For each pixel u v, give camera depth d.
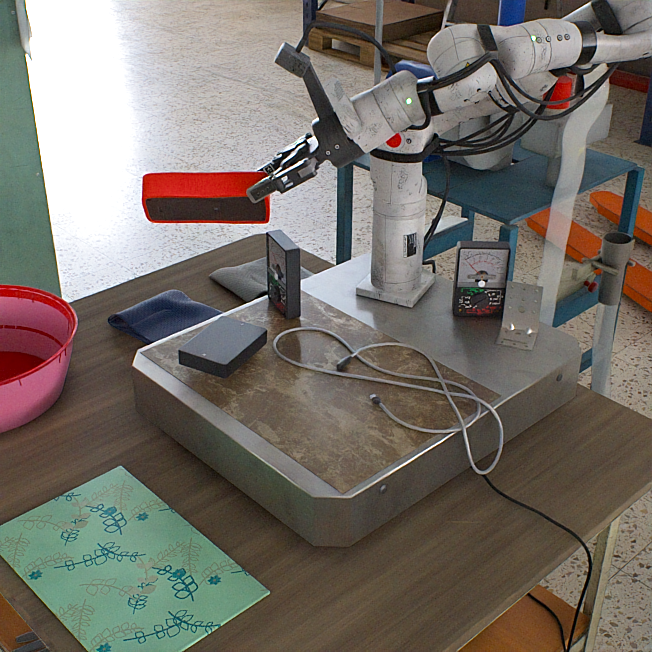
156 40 7.176
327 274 1.821
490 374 1.532
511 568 1.329
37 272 2.879
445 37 1.273
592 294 2.446
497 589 1.295
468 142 1.615
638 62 6.495
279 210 4.530
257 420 1.419
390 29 6.615
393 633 1.229
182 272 2.076
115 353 1.794
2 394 1.512
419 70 2.298
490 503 1.444
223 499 1.446
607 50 1.341
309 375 1.523
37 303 1.750
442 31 1.282
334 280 1.801
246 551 1.352
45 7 8.062
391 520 1.410
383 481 1.317
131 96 6.005
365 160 2.348
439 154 1.647
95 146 5.239
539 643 1.738
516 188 2.205
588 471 1.511
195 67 6.571
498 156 2.283
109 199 4.622
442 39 1.275
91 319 1.900
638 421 1.626
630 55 1.373
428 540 1.375
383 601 1.275
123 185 4.772
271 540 1.372
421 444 1.374
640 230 4.194
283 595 1.282
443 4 7.526
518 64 1.297
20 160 2.704
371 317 1.684
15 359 1.762
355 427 1.407
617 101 6.014
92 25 7.549
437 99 1.277
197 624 1.233
